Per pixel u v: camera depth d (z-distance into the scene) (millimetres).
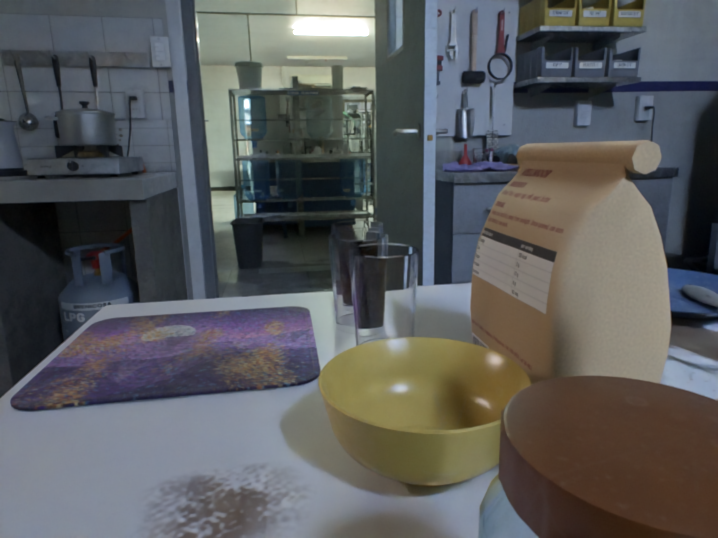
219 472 338
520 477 133
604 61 2266
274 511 301
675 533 108
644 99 2550
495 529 285
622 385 171
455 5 2316
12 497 320
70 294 1944
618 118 2586
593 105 2551
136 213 1765
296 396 440
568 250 350
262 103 6546
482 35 2363
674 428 145
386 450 284
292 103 5678
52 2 2093
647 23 2509
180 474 337
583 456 133
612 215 347
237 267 4208
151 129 2236
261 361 504
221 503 307
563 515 121
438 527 287
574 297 353
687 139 2671
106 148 1903
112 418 410
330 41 9180
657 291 365
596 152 369
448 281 2092
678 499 117
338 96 6678
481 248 466
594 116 2564
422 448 276
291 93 4834
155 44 2141
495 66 2402
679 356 511
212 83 11639
